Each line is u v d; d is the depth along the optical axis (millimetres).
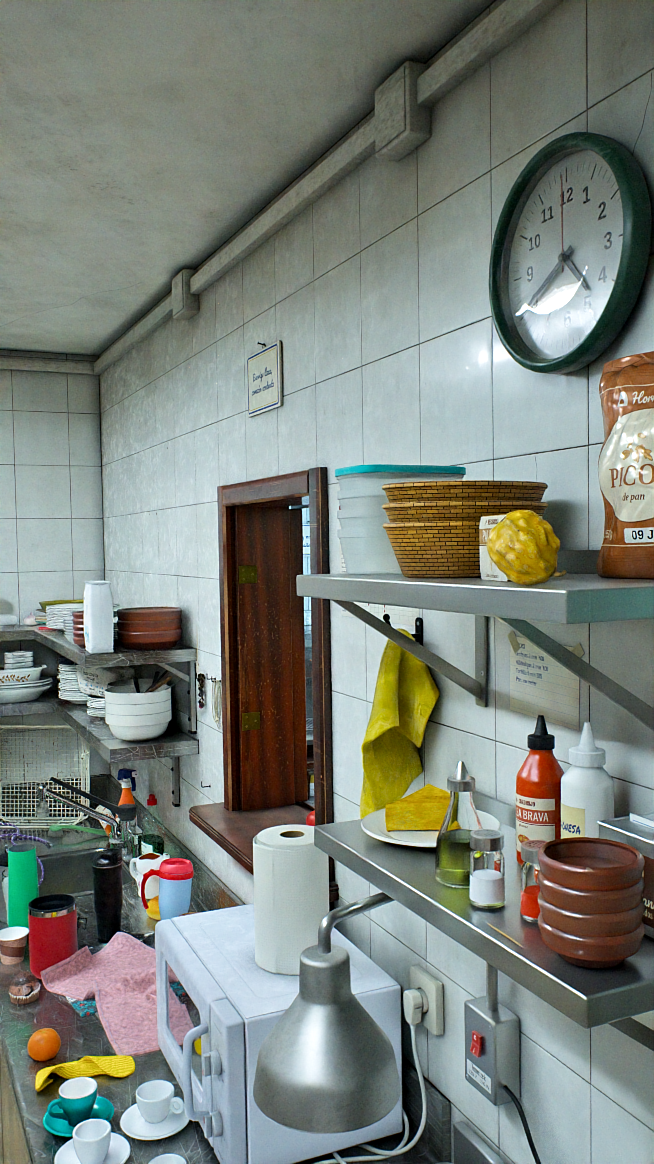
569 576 1124
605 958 888
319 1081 1095
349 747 1846
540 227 1238
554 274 1216
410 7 1354
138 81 1556
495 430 1375
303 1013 1141
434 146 1495
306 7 1350
